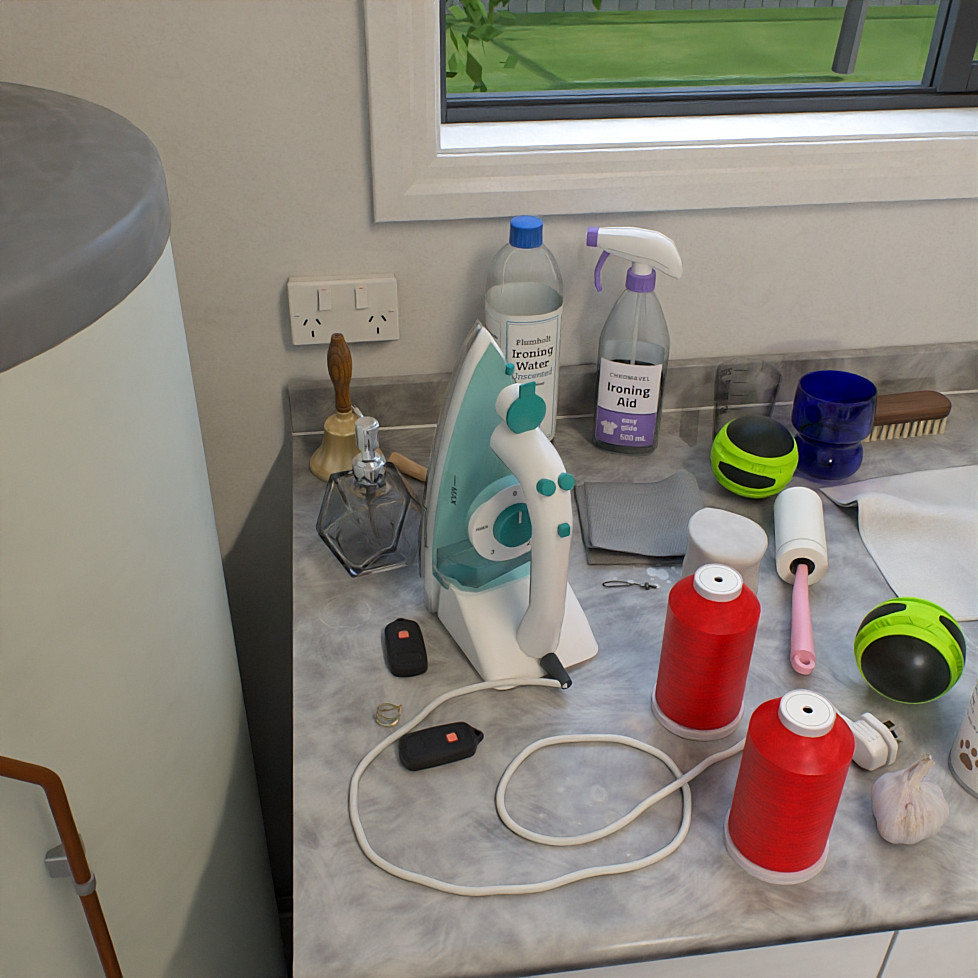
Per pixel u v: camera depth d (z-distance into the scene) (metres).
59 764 0.849
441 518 1.005
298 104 1.113
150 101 1.092
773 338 1.348
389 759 0.924
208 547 0.976
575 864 0.846
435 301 1.257
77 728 0.847
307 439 1.298
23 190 0.755
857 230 1.280
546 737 0.945
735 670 0.906
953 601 1.087
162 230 0.812
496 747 0.936
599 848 0.858
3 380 0.686
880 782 0.870
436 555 1.026
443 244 1.220
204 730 1.003
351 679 0.995
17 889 0.882
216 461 1.338
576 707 0.973
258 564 1.436
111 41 1.056
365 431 1.037
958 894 0.832
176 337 0.869
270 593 1.466
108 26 1.048
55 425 0.730
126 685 0.874
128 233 0.750
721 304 1.311
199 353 1.254
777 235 1.270
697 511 1.173
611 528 1.164
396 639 1.019
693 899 0.824
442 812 0.882
